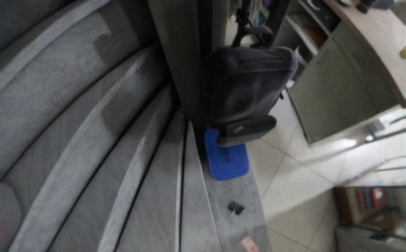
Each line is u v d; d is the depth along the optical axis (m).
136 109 0.565
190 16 0.334
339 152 1.218
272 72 0.336
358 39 0.550
